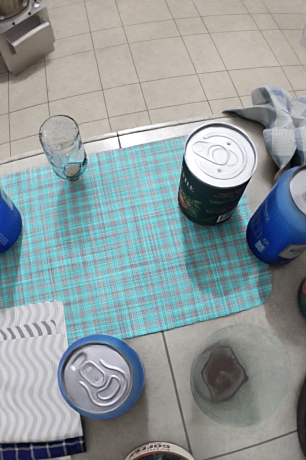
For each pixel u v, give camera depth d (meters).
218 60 1.622
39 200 0.435
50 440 0.340
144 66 1.607
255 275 0.407
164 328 0.391
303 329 0.390
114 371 0.267
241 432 0.357
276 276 0.409
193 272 0.409
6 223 0.373
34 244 0.418
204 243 0.418
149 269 0.410
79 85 1.576
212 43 1.659
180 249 0.416
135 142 0.459
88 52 1.640
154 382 0.375
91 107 1.536
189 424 0.361
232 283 0.405
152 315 0.395
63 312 0.393
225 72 1.599
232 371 0.367
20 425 0.341
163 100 1.545
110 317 0.394
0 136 1.500
